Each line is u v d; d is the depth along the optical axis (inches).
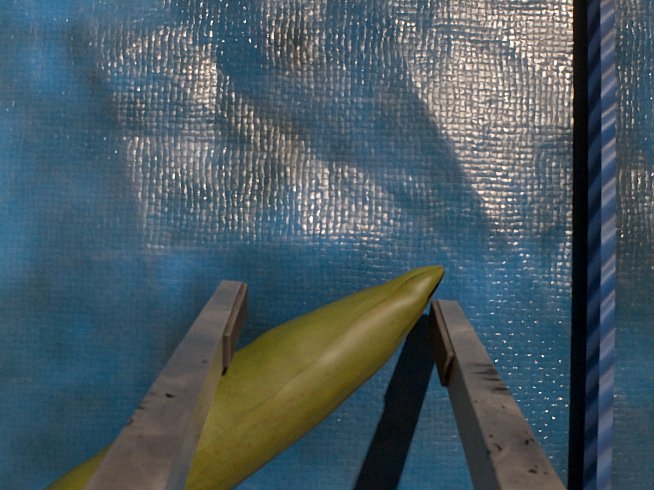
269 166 7.63
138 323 7.53
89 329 7.53
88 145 7.63
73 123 7.64
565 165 7.63
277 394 6.22
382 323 6.58
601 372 7.08
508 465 4.46
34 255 7.56
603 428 7.05
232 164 7.63
